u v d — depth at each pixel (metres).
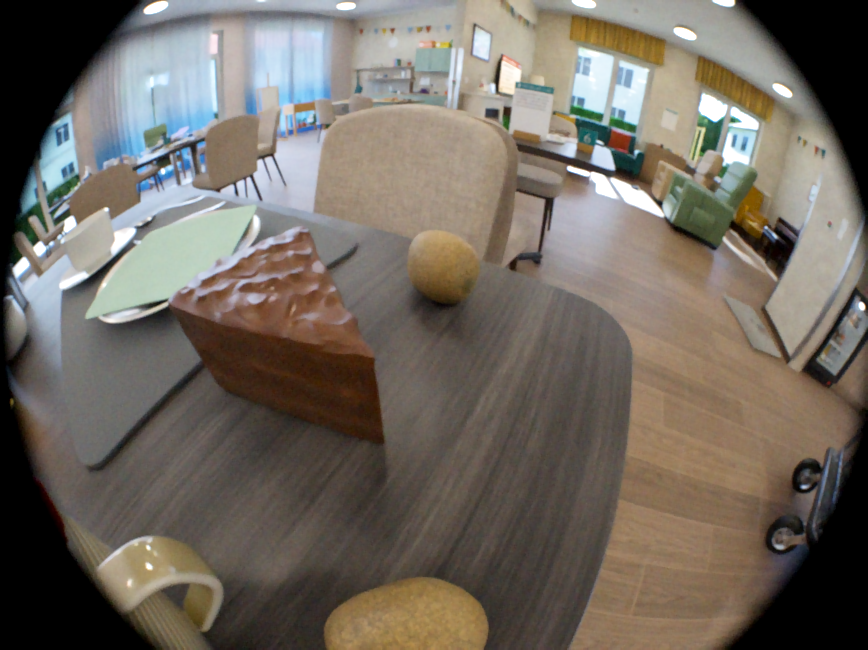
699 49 2.528
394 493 0.115
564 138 1.248
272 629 0.060
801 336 1.117
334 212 0.667
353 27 5.515
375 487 0.116
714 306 1.663
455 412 0.149
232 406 0.135
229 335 0.100
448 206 0.539
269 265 0.116
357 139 0.581
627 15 2.701
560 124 1.667
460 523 0.107
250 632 0.056
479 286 0.231
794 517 0.368
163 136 2.663
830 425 0.756
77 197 0.643
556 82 4.792
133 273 0.179
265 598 0.070
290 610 0.069
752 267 2.573
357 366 0.093
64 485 0.056
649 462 0.842
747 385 1.101
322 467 0.120
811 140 1.669
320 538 0.096
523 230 1.005
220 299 0.100
